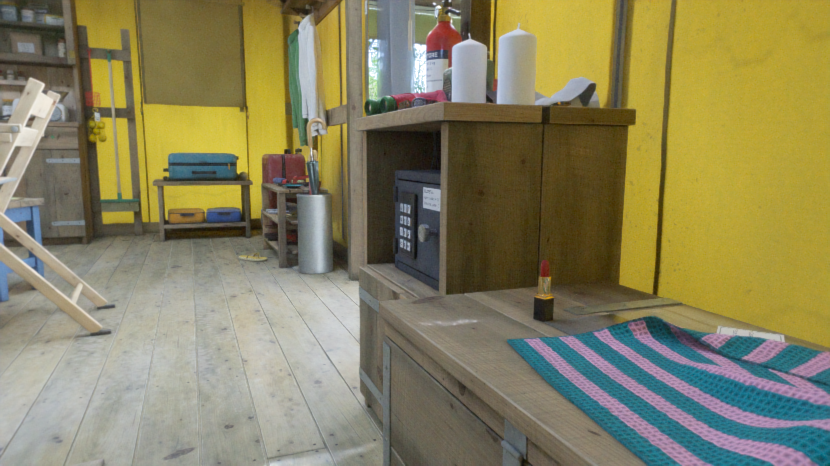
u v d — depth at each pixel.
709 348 0.705
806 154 0.919
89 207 4.538
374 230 1.534
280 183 3.776
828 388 0.594
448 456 0.725
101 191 4.754
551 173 1.112
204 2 4.818
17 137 2.007
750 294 1.021
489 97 1.294
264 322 2.390
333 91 3.786
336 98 3.726
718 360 0.668
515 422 0.556
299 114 3.880
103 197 4.765
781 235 0.963
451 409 0.710
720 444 0.474
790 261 0.951
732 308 1.056
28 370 1.870
